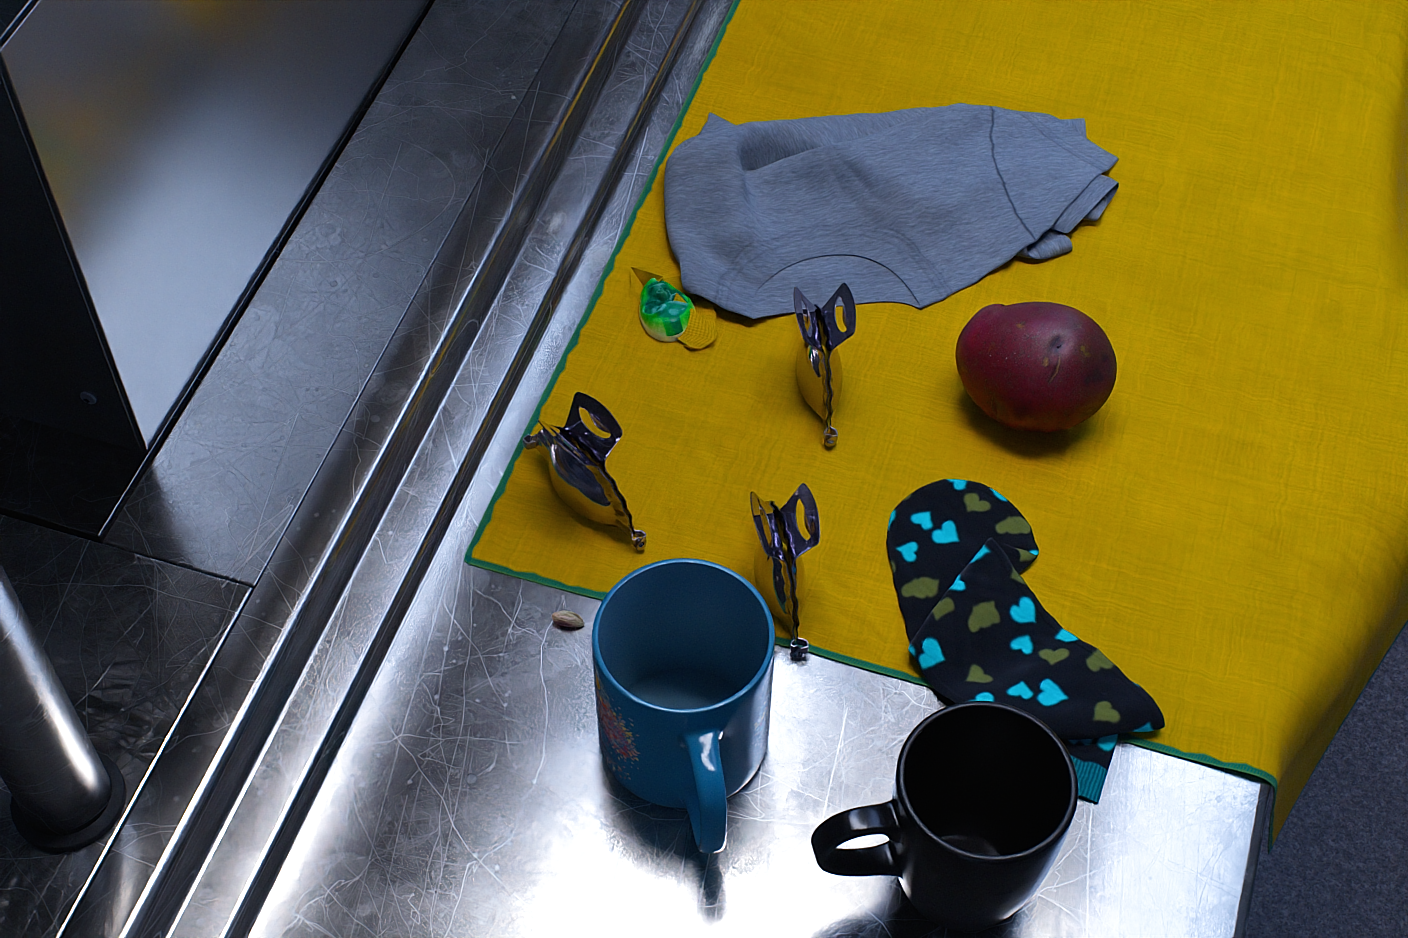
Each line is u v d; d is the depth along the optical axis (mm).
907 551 1089
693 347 1170
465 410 1124
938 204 1217
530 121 1216
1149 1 1362
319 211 1169
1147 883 980
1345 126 1293
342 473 1058
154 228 1003
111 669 985
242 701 976
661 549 1090
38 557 1023
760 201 1236
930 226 1216
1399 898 1904
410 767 1011
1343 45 1340
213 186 1054
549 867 980
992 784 966
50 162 892
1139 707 1019
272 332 1114
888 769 1015
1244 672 1050
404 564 1062
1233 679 1047
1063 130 1276
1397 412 1153
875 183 1227
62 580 1015
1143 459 1132
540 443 1114
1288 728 1038
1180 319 1194
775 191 1240
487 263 1151
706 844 941
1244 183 1262
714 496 1112
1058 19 1350
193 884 952
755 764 999
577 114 1243
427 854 983
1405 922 1890
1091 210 1234
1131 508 1111
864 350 1176
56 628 998
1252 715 1033
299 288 1134
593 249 1222
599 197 1229
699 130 1283
